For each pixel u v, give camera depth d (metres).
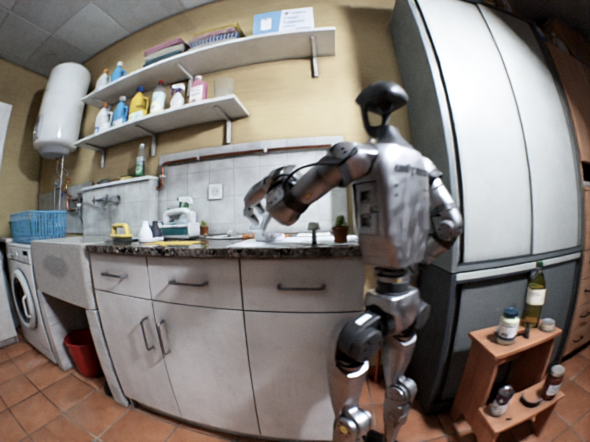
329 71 1.252
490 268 0.792
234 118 1.327
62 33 1.018
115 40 1.449
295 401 0.711
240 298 0.728
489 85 0.776
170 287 0.762
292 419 0.714
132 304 0.790
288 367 0.712
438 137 0.859
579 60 0.605
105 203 1.287
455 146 0.835
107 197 1.233
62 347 0.959
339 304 0.689
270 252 0.693
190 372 0.762
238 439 0.774
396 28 1.056
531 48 0.693
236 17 1.323
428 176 0.621
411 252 0.545
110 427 0.641
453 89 0.805
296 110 1.280
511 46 0.720
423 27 0.831
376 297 0.569
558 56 0.640
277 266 0.711
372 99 0.565
